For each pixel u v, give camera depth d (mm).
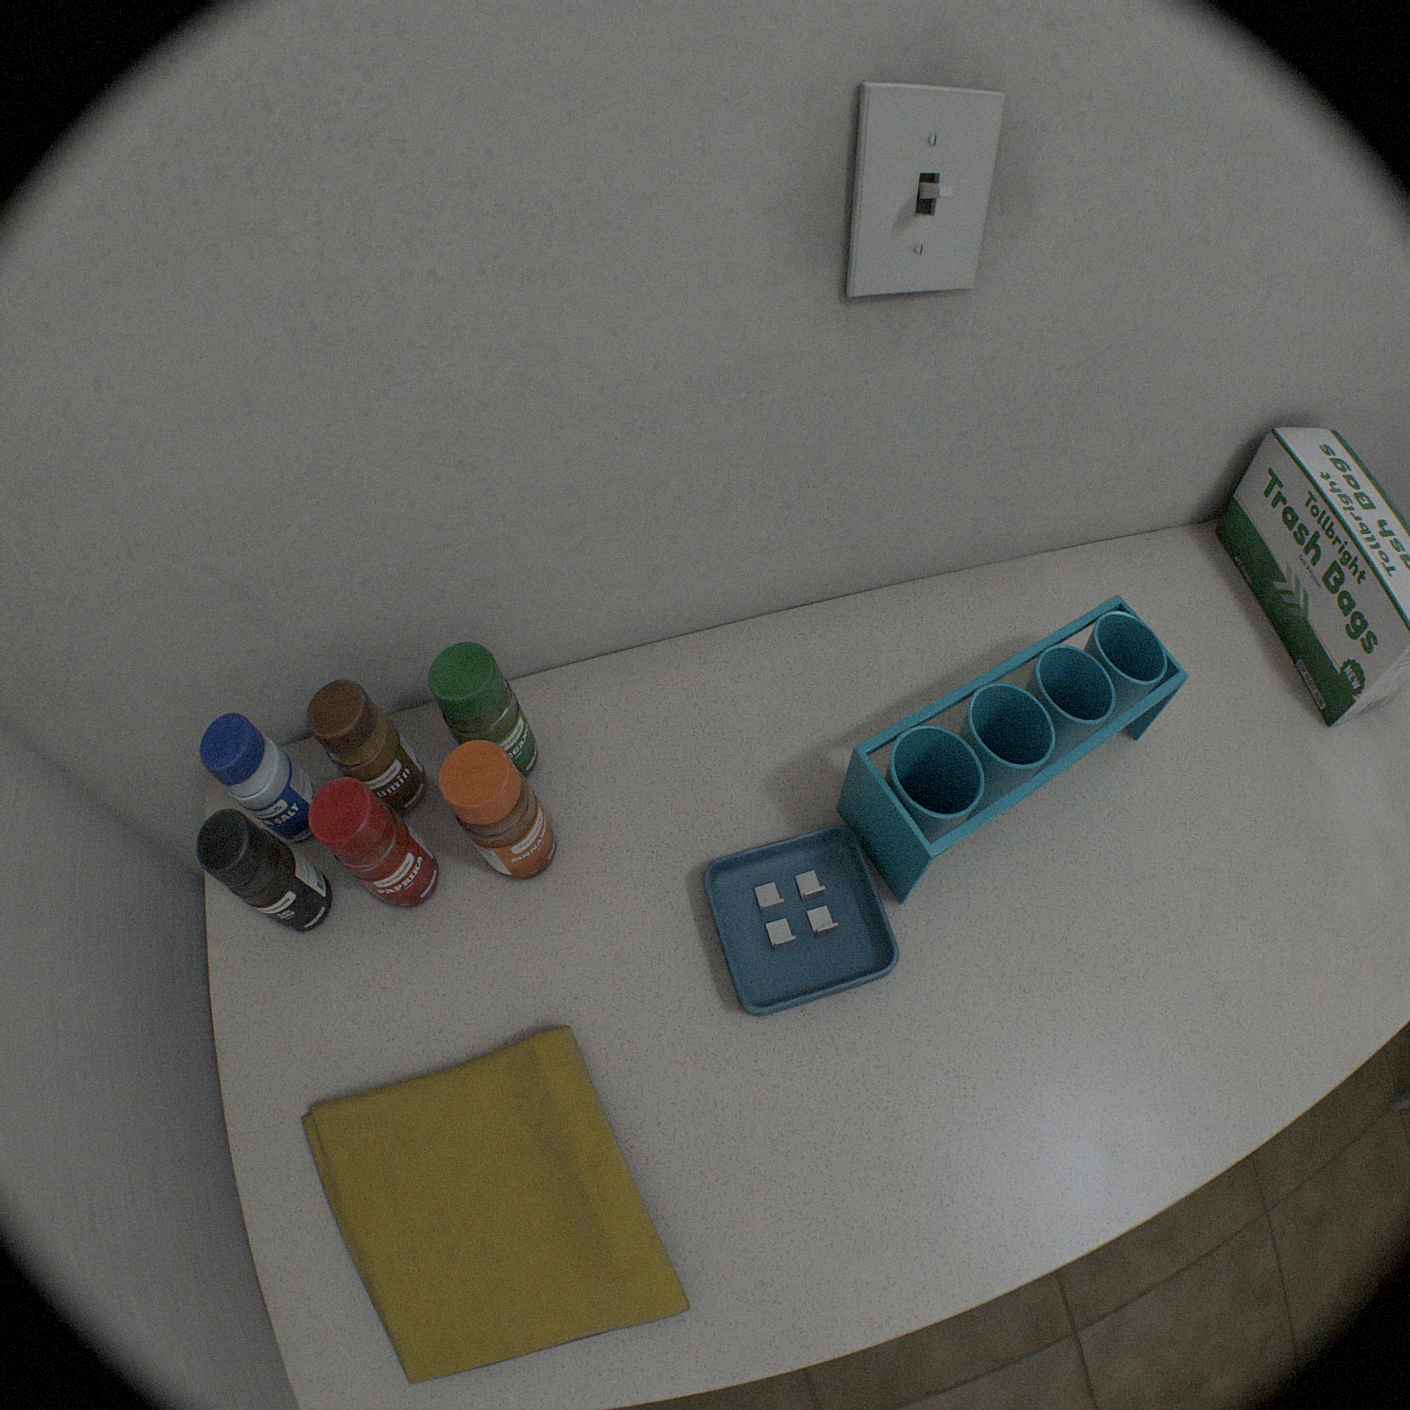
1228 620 533
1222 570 559
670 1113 385
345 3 154
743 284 317
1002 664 421
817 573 519
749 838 462
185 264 217
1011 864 447
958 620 535
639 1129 381
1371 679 423
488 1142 367
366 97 192
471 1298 322
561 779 484
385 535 383
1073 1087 378
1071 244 324
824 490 452
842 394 390
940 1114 378
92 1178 322
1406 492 647
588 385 345
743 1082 393
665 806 473
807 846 450
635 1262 326
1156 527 579
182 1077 482
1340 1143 1014
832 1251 343
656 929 436
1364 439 532
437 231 253
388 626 442
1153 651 427
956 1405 884
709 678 516
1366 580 409
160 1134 421
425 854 430
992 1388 893
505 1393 299
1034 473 484
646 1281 322
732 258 304
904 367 383
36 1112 298
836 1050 399
